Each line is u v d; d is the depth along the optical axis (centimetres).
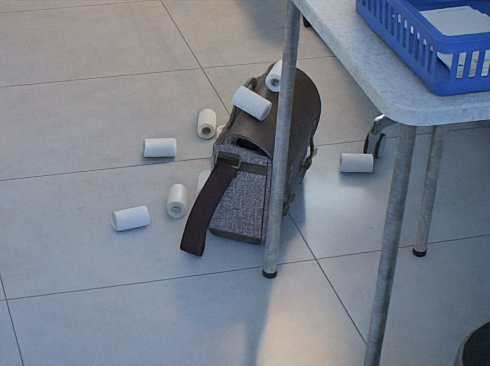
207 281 273.8
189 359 251.8
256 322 262.4
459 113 194.7
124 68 354.7
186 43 369.0
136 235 287.3
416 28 197.4
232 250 283.7
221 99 341.7
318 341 257.8
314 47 369.8
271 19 384.6
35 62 355.9
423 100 195.3
